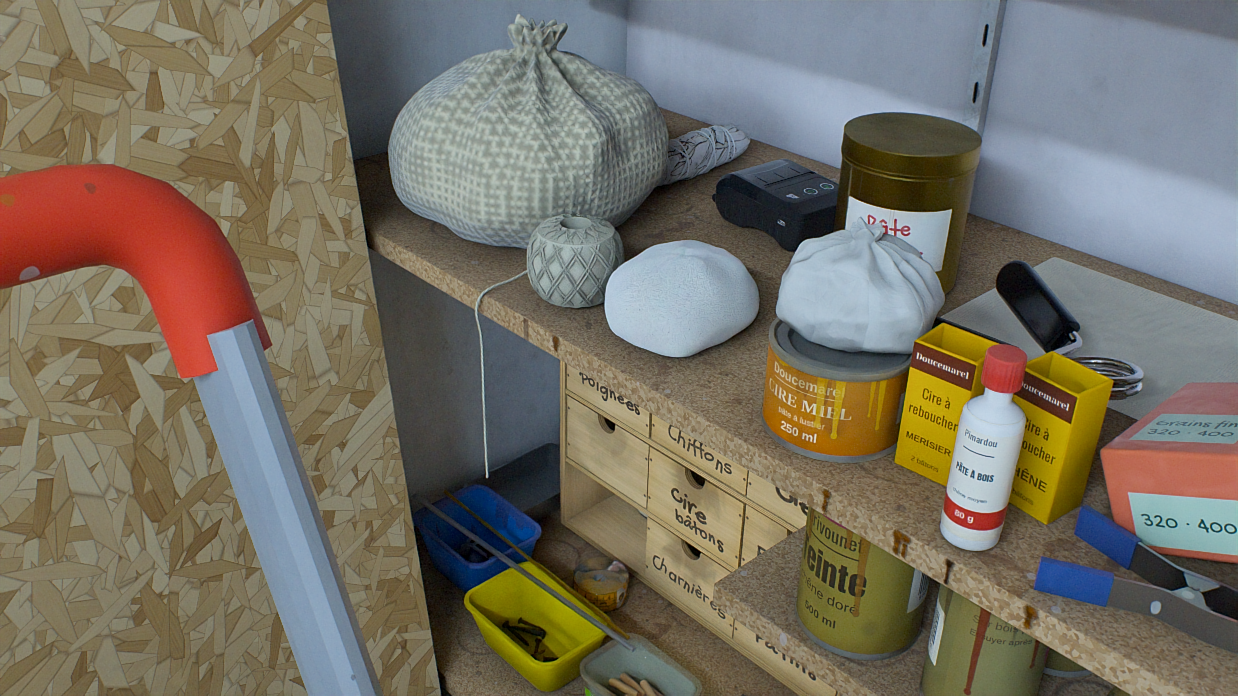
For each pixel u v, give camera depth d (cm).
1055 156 98.9
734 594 81.1
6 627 85.0
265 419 35.2
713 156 111.4
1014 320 86.8
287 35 88.2
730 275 80.8
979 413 59.4
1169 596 57.6
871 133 87.2
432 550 129.0
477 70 93.1
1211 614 56.4
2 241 31.1
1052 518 65.1
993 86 101.1
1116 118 94.0
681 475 119.2
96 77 79.6
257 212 90.1
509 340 138.7
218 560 95.5
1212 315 88.3
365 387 101.1
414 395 131.5
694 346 79.0
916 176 83.7
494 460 144.8
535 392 145.3
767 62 119.1
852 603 73.8
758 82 120.9
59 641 88.0
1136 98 92.2
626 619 125.4
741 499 113.2
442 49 116.6
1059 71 96.3
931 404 66.7
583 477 138.2
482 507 134.7
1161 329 86.1
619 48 133.2
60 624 87.7
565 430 132.7
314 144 92.0
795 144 119.8
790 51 116.5
